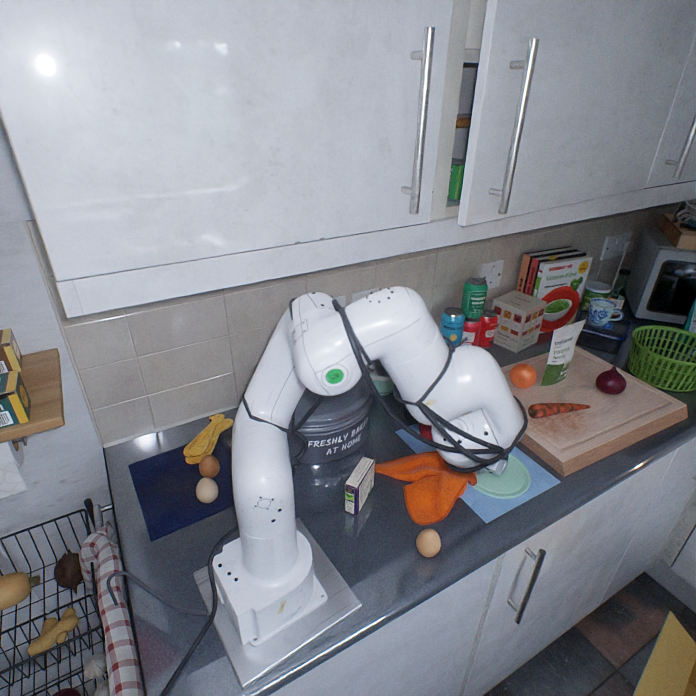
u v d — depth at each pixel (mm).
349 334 481
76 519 1085
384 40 613
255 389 655
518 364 1173
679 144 1053
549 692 1417
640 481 1114
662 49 873
